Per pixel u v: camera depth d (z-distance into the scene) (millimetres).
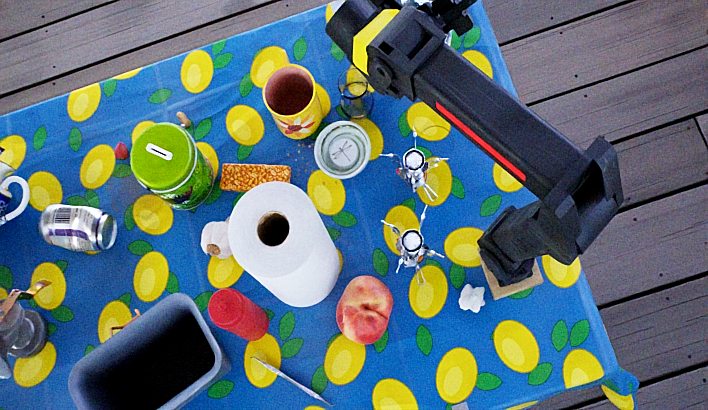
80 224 1148
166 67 1270
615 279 1804
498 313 1086
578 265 1092
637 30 1978
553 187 665
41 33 2205
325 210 1164
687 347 1739
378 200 1158
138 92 1263
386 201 1156
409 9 751
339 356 1097
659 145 1884
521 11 2037
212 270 1158
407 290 1112
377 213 1152
